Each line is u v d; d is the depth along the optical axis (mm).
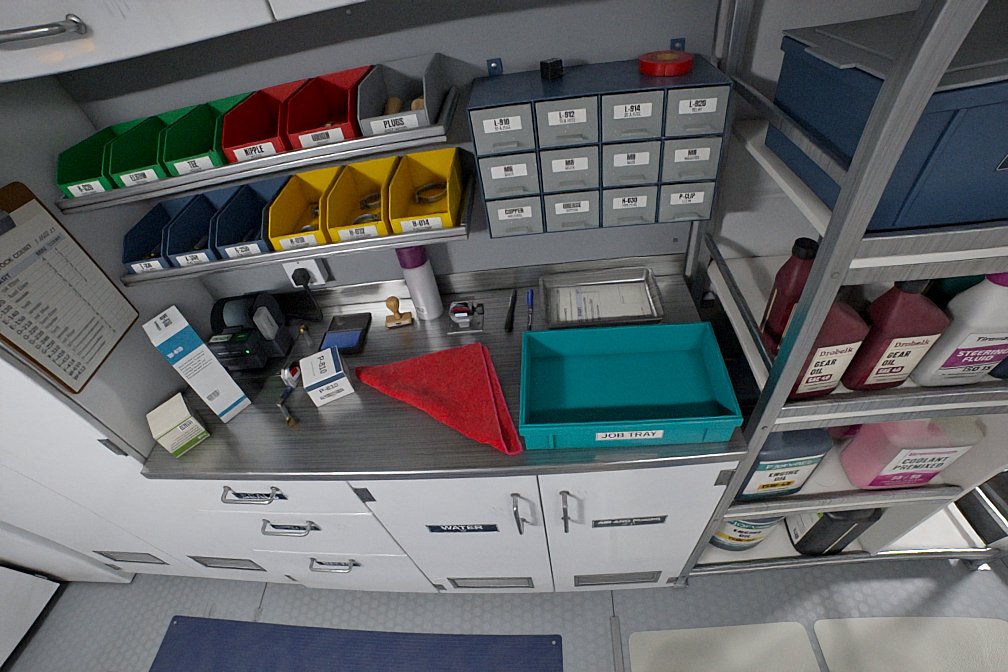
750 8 658
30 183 726
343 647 1411
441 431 869
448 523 1001
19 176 711
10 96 708
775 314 770
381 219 860
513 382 925
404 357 1019
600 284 1083
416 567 1243
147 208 969
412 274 995
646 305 1012
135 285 879
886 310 638
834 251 496
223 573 1483
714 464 790
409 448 852
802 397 750
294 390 999
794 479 959
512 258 1063
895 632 1202
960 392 681
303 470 850
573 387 888
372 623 1459
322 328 1132
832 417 734
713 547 1375
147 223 922
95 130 846
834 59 497
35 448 889
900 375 711
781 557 1313
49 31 463
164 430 864
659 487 854
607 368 907
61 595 1654
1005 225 464
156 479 960
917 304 613
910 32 357
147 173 717
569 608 1412
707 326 851
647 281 1057
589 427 743
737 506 999
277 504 982
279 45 739
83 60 512
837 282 527
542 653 1327
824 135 567
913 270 510
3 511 1181
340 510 981
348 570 1204
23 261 697
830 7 676
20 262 693
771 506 987
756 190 920
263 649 1430
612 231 999
